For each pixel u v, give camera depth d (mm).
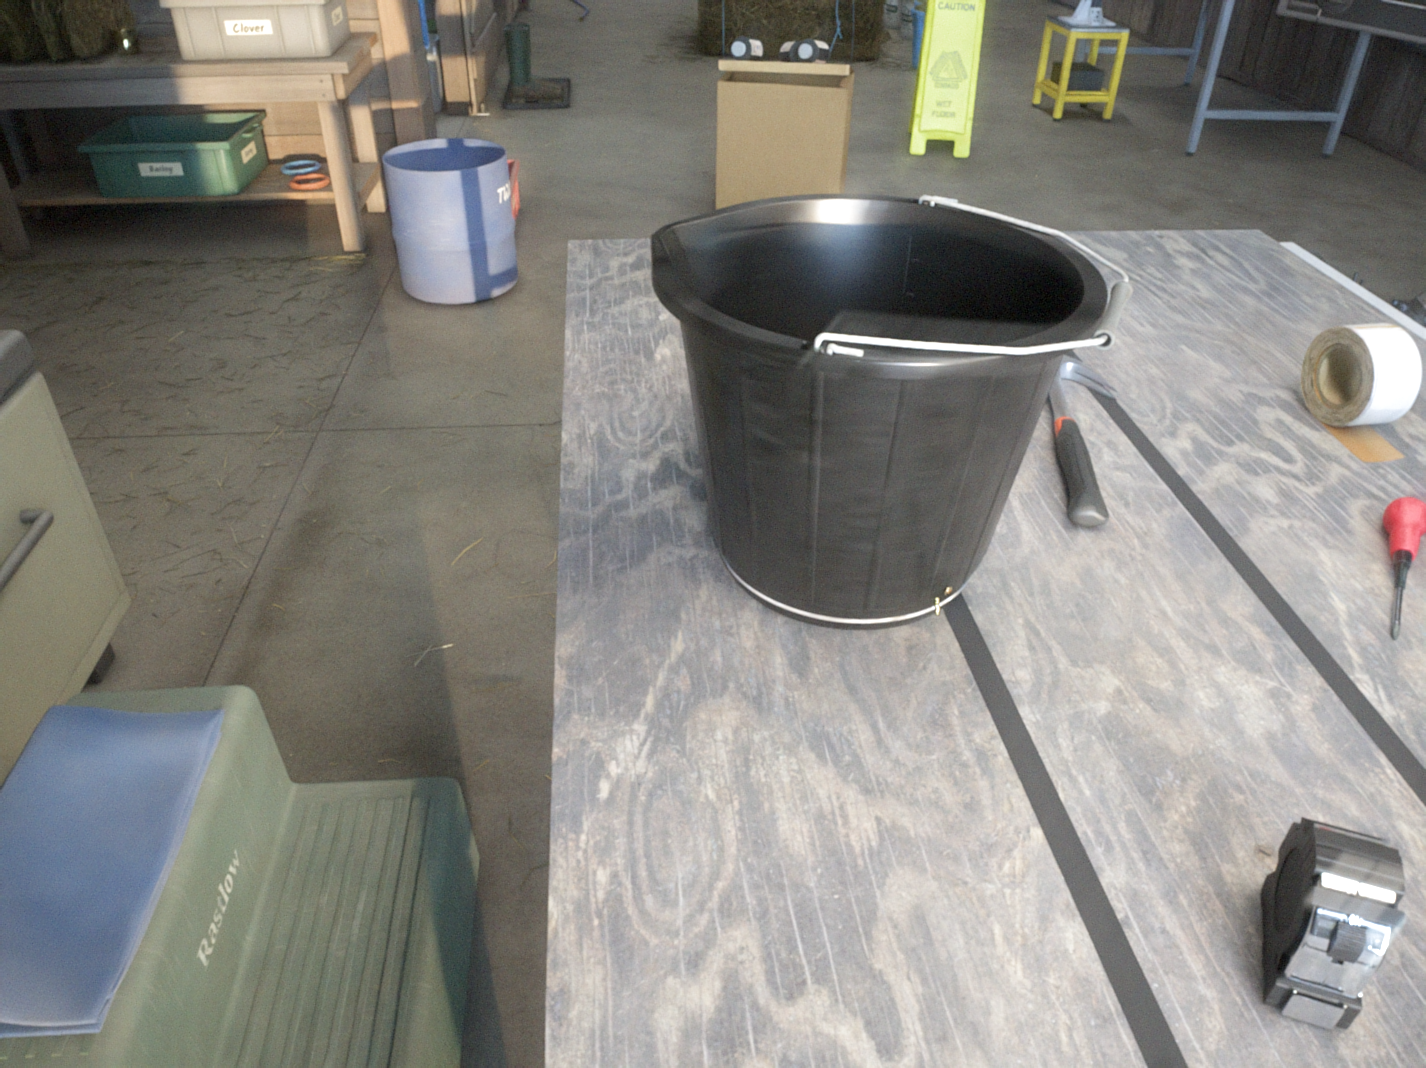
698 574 890
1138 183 4640
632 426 1095
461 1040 1373
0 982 981
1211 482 1024
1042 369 703
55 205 4008
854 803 689
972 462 723
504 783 1755
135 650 2007
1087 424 1116
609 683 779
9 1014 961
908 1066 544
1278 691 782
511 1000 1436
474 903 1545
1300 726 752
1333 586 889
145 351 3085
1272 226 4202
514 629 2079
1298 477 1035
